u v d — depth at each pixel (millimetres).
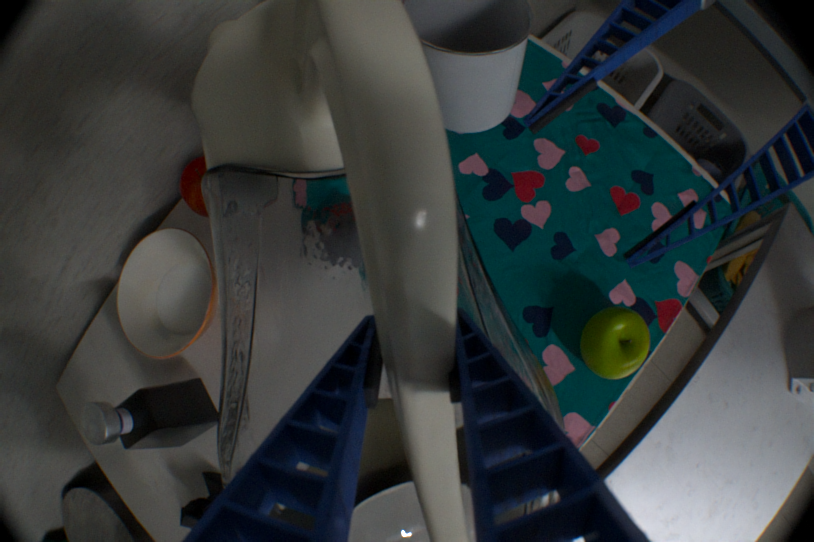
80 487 678
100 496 663
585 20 1110
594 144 469
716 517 433
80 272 452
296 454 66
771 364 469
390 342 72
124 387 474
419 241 60
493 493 50
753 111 877
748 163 96
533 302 442
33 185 309
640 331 358
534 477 52
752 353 479
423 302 66
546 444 57
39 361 454
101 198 415
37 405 490
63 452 624
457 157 483
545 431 57
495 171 475
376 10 54
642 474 471
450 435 86
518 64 376
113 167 402
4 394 402
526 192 466
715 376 483
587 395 416
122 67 320
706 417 473
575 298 437
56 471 628
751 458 443
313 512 55
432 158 57
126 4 267
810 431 425
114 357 485
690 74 1007
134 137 401
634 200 450
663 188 449
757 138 937
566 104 131
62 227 382
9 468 466
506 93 413
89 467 754
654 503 459
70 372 490
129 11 276
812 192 833
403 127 54
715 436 464
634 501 464
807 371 410
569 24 1096
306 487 52
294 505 56
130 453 456
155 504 438
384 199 57
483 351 85
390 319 68
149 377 473
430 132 56
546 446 57
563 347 429
